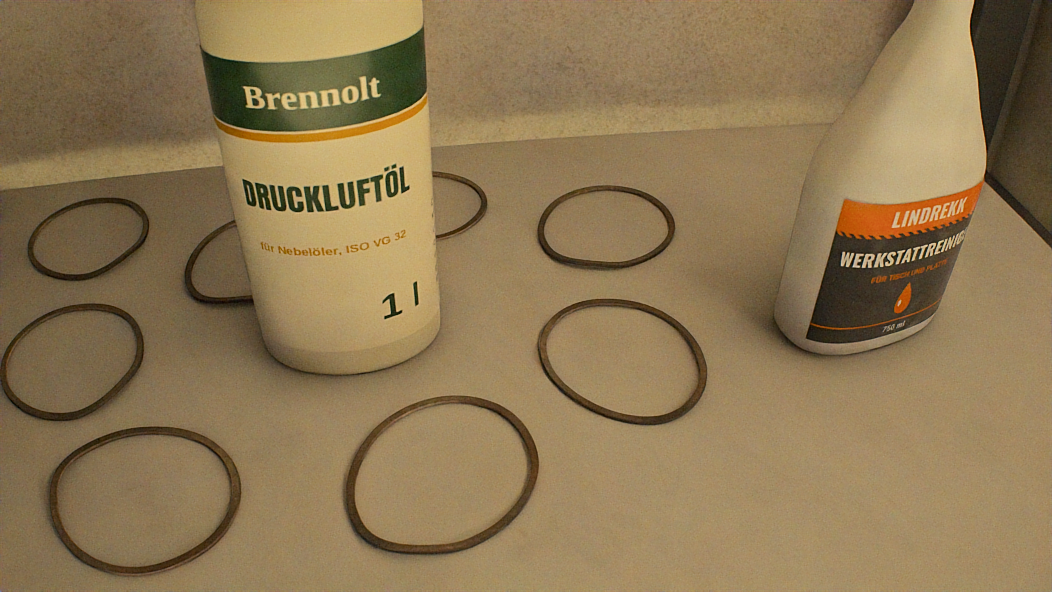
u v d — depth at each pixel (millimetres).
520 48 637
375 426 402
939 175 377
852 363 437
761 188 574
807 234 408
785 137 634
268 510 361
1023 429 395
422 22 351
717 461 385
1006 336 453
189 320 461
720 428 402
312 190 357
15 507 354
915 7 353
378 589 331
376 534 353
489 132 678
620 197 563
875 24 667
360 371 426
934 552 340
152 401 411
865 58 686
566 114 679
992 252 518
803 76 689
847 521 356
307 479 375
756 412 410
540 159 601
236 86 331
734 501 367
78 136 618
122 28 573
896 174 371
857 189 376
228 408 409
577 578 337
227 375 427
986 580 327
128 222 539
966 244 525
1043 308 473
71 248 515
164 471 376
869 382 425
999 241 529
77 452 379
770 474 379
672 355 442
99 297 476
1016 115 734
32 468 373
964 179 385
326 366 421
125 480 371
